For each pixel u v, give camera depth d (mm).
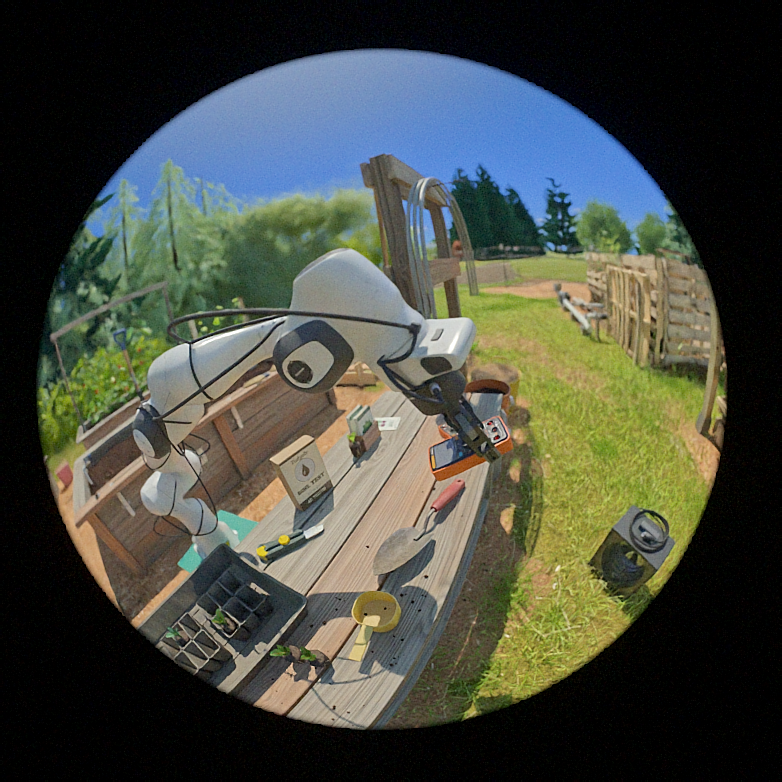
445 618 668
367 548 538
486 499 1133
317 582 465
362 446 874
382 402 1171
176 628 247
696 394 1222
